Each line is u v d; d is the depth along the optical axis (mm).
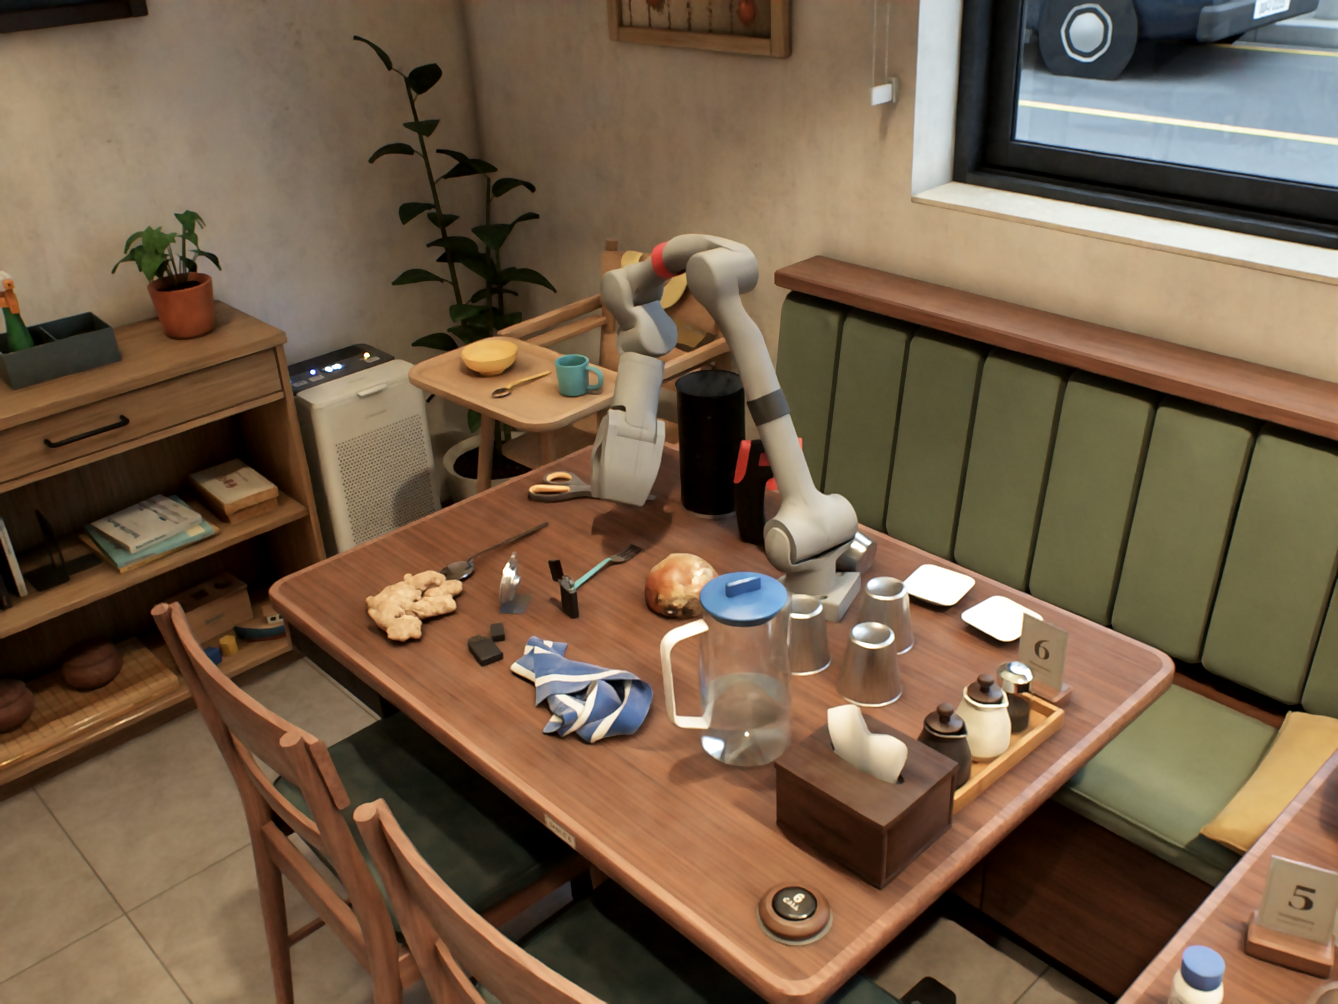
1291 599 1751
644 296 1743
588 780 1353
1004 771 1329
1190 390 1770
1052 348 1913
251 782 1735
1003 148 2189
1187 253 1834
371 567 1774
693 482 1835
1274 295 1762
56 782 2503
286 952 1876
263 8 2590
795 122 2295
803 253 2396
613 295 1750
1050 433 1979
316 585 1738
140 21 2434
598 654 1560
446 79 2938
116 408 2339
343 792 1392
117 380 2323
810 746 1259
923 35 2047
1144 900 1731
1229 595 1815
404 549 1815
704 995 1426
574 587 1696
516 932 2104
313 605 1692
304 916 2157
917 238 2185
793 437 1583
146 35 2449
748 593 1303
